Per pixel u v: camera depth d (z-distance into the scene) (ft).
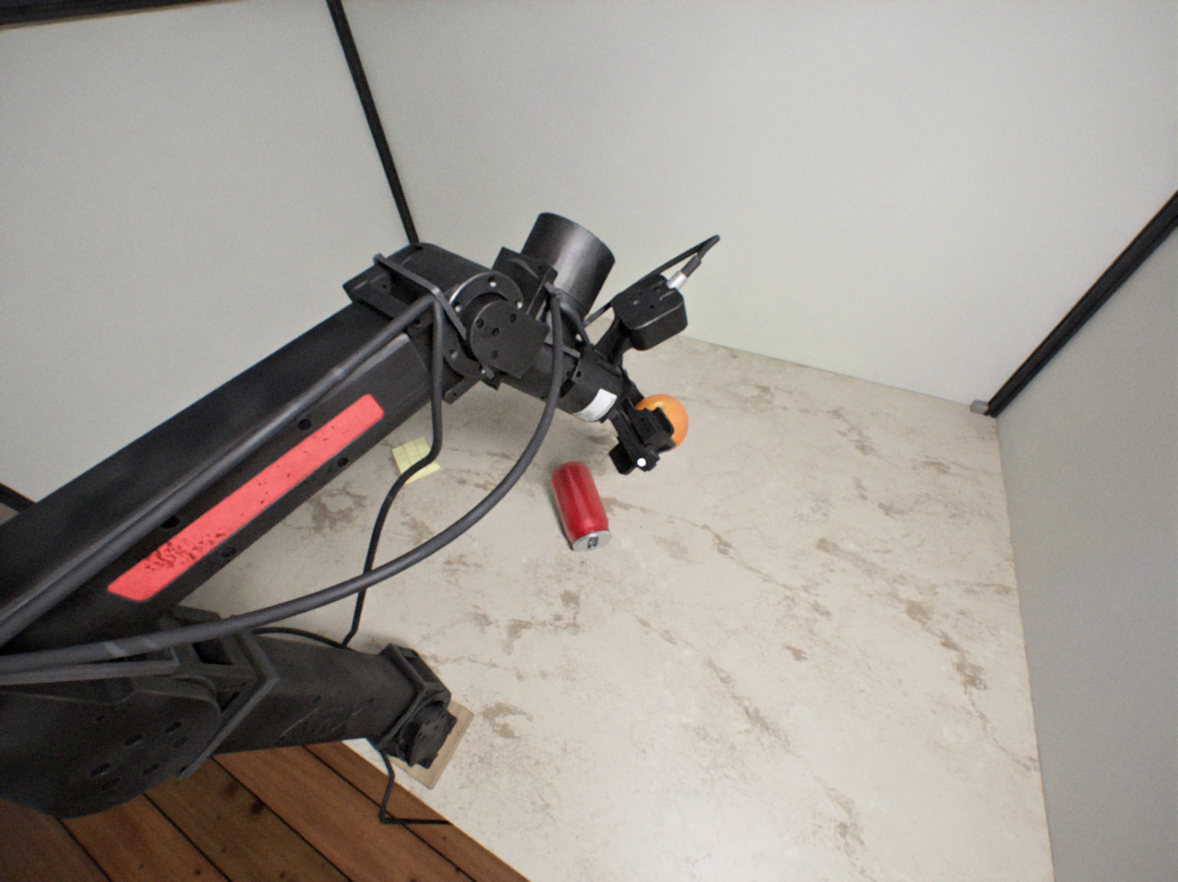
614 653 1.844
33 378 2.098
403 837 3.395
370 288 0.753
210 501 0.593
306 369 0.668
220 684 0.738
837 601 1.945
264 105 2.569
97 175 2.076
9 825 3.545
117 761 0.611
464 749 1.646
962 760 1.561
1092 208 1.887
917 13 1.735
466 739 1.666
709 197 2.533
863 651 1.808
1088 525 1.693
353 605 2.027
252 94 2.502
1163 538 1.395
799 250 2.513
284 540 2.269
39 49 1.824
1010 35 1.671
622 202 2.779
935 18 1.723
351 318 0.733
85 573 0.450
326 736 1.050
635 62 2.250
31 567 0.513
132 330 2.362
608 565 2.103
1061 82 1.694
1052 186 1.895
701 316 3.086
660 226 2.776
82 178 2.038
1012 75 1.735
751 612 1.930
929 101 1.884
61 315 2.115
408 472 0.866
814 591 1.979
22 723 0.499
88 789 0.597
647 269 3.022
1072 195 1.887
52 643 0.531
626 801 1.527
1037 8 1.604
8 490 2.096
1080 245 1.982
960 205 2.070
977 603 1.914
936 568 2.025
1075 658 1.551
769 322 2.892
